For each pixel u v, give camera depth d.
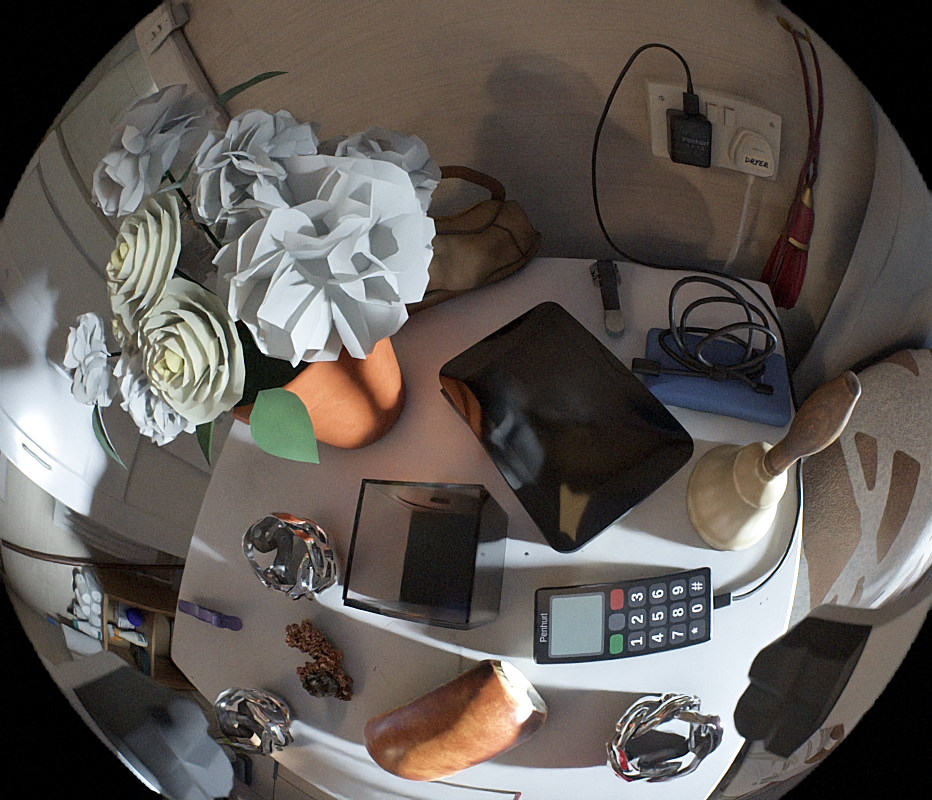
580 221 0.424
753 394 0.232
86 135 0.285
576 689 0.185
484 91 0.293
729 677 0.150
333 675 0.215
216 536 0.320
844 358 0.282
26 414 0.346
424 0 0.186
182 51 0.161
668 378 0.261
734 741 0.111
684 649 0.176
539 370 0.282
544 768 0.153
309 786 0.668
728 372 0.239
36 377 0.395
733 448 0.224
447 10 0.198
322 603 0.260
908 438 0.133
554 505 0.230
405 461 0.307
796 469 0.204
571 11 0.175
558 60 0.237
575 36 0.203
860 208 0.180
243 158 0.129
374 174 0.152
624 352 0.301
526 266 0.383
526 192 0.408
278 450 0.178
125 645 0.735
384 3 0.188
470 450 0.296
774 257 0.306
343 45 0.243
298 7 0.173
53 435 0.469
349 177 0.132
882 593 0.128
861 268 0.186
